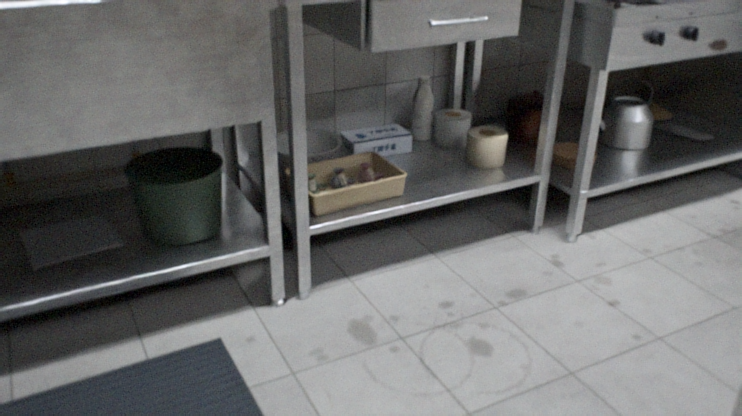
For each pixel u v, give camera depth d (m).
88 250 1.717
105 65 1.368
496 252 2.124
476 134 2.154
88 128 1.403
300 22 1.546
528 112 2.405
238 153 2.166
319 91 2.276
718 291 1.940
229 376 1.587
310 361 1.645
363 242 2.172
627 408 1.513
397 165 2.171
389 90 2.404
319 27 1.858
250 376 1.594
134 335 1.728
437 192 1.993
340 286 1.941
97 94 1.384
